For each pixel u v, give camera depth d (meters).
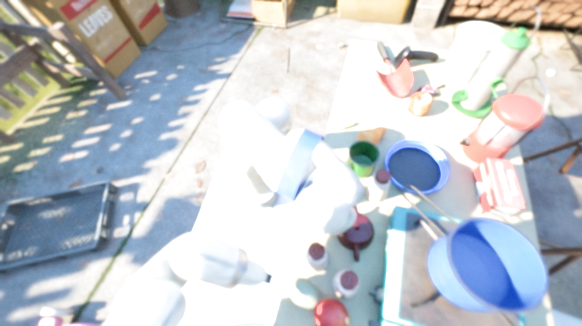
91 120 1.977
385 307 0.525
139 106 2.023
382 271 0.628
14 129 1.982
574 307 1.141
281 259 0.848
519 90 1.844
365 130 0.780
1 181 1.726
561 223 0.906
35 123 2.002
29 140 1.910
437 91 0.909
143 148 1.795
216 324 0.760
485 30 0.817
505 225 0.456
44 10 1.741
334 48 2.239
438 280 0.482
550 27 2.198
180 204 1.547
